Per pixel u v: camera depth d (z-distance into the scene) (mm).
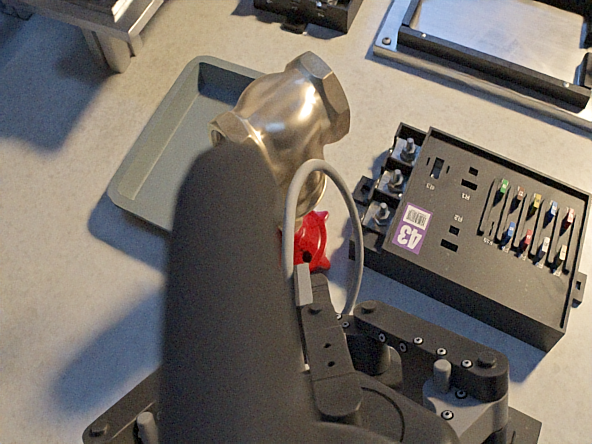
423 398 147
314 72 297
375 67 502
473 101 475
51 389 376
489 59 463
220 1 563
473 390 139
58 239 436
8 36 756
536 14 508
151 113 494
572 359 360
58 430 362
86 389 375
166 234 431
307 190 324
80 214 447
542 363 361
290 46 522
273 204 51
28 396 375
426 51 489
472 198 392
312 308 182
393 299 392
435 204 392
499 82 468
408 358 158
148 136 448
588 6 499
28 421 366
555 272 360
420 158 407
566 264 359
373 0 548
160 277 414
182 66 520
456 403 140
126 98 506
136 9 428
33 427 364
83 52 543
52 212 450
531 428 307
